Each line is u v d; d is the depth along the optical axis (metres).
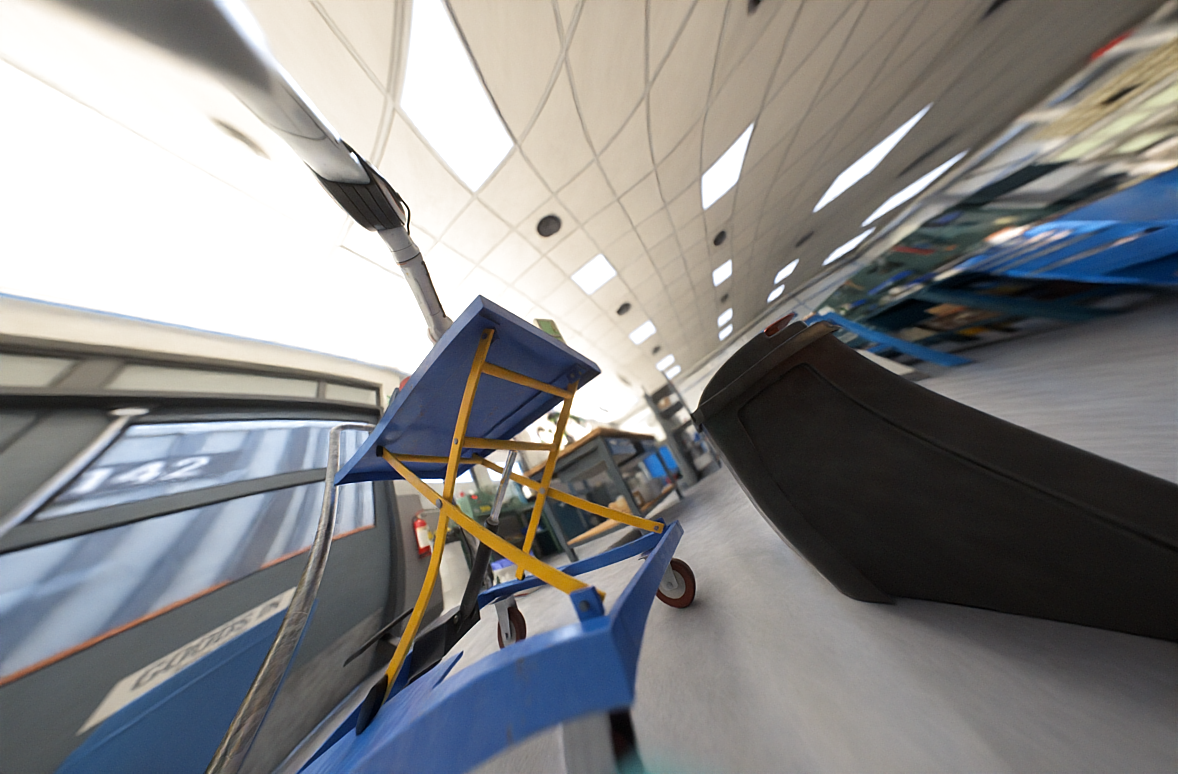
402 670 0.645
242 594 1.818
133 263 2.002
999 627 0.410
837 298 5.078
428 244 2.359
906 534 0.445
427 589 0.494
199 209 1.844
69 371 2.043
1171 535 0.404
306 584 0.635
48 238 1.917
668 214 3.304
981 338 4.379
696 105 2.390
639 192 2.840
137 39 0.163
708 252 4.372
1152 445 0.767
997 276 4.033
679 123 2.413
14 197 1.815
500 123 1.862
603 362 6.247
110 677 1.648
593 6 1.786
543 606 1.055
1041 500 0.428
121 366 2.124
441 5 1.580
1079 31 4.488
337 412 2.620
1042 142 5.558
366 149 1.753
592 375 0.894
